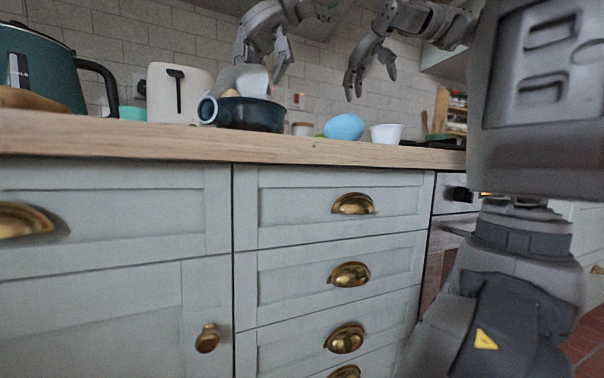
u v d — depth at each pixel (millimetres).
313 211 346
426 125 1087
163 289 269
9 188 203
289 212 330
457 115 1275
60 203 225
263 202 311
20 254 213
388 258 430
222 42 743
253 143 248
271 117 322
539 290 218
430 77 1146
